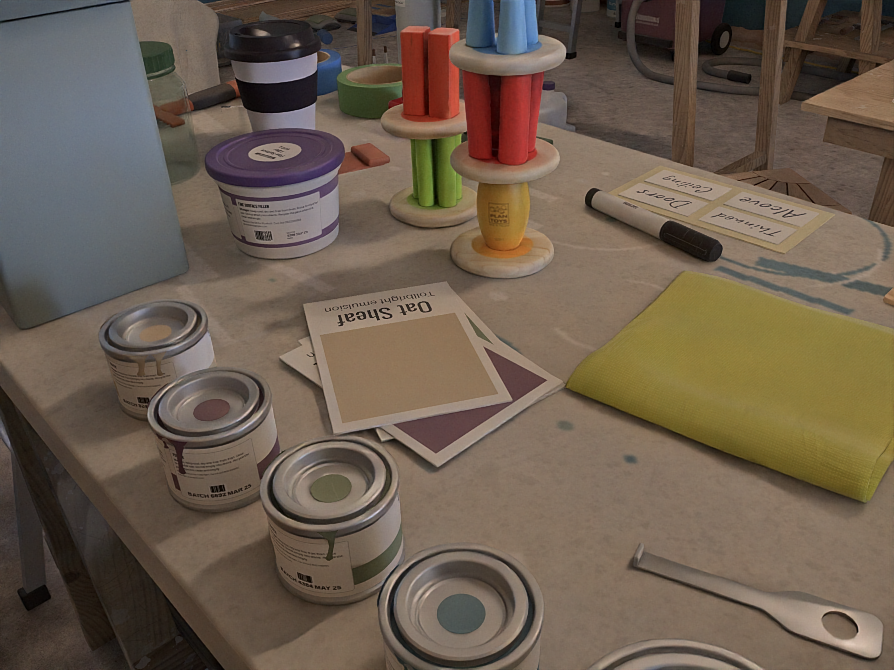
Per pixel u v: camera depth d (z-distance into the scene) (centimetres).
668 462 43.7
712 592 36.3
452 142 66.7
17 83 50.3
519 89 53.7
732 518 40.2
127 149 56.4
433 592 31.8
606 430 46.1
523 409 47.4
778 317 54.0
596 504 41.3
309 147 64.9
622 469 43.4
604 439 45.5
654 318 54.5
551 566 38.1
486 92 55.4
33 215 54.1
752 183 188.3
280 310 58.3
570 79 369.2
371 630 35.4
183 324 48.9
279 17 464.7
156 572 41.2
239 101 100.8
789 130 305.5
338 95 95.8
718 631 34.8
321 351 52.6
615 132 308.7
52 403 49.8
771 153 227.7
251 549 39.5
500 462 44.2
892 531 39.1
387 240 67.1
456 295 58.6
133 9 249.6
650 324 53.3
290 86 81.2
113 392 50.6
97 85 53.4
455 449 44.5
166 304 49.7
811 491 41.6
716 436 44.0
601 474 43.1
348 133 89.5
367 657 34.3
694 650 25.2
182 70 266.3
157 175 58.6
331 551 34.7
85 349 54.8
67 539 106.4
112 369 47.1
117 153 56.1
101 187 56.3
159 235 60.6
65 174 54.4
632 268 61.9
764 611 35.4
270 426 42.0
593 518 40.5
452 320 55.2
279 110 82.3
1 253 53.8
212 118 95.5
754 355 50.8
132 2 249.2
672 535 39.4
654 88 354.2
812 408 46.2
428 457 44.0
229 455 40.0
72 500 83.1
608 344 51.3
